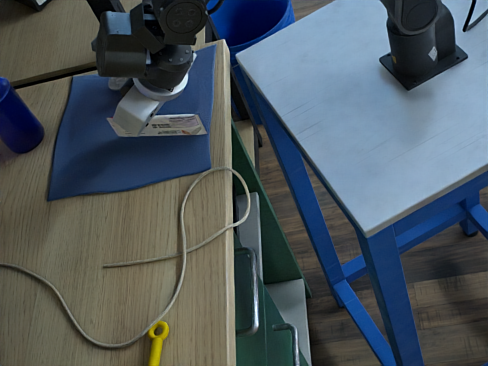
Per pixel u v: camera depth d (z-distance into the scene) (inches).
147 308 35.49
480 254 70.58
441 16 38.01
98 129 44.22
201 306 34.66
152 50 33.70
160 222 38.51
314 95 41.32
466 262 70.51
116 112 36.55
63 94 47.42
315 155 38.68
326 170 37.86
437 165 36.01
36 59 50.63
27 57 51.09
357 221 35.44
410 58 38.59
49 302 37.49
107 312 36.04
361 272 67.80
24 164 44.44
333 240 76.43
